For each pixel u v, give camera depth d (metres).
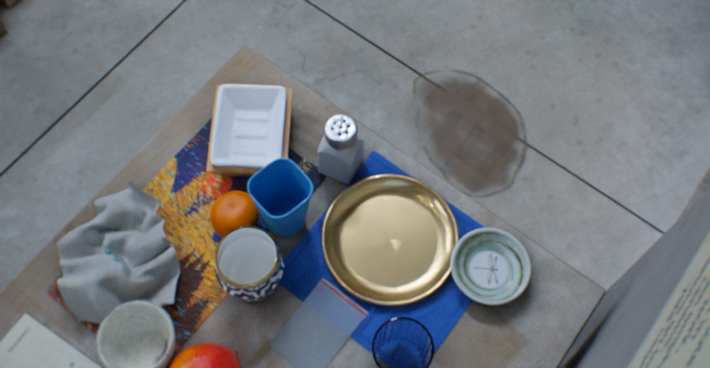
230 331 0.948
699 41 2.189
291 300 0.967
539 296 0.979
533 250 1.004
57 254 0.981
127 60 2.104
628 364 0.664
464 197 1.031
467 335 0.956
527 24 2.194
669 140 2.057
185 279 0.972
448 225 1.006
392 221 1.012
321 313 0.960
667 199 1.987
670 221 1.962
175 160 1.038
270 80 1.095
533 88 2.109
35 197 1.933
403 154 1.054
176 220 1.004
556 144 2.041
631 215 1.965
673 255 0.820
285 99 1.025
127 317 0.908
